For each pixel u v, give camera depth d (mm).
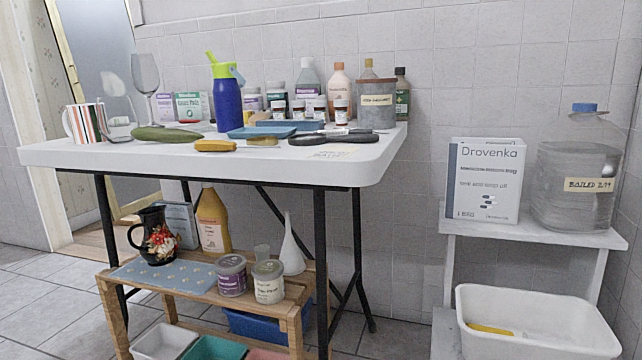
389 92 812
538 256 1019
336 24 1026
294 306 724
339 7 1009
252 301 746
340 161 544
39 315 1338
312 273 844
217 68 844
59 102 2029
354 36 1019
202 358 977
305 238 1277
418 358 1066
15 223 1907
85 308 1374
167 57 1256
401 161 1077
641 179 798
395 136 744
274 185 665
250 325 1150
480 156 816
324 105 922
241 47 1148
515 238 791
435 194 1071
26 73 1700
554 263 1009
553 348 640
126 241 1968
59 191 1893
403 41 978
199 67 1223
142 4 1240
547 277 1027
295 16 1059
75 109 792
